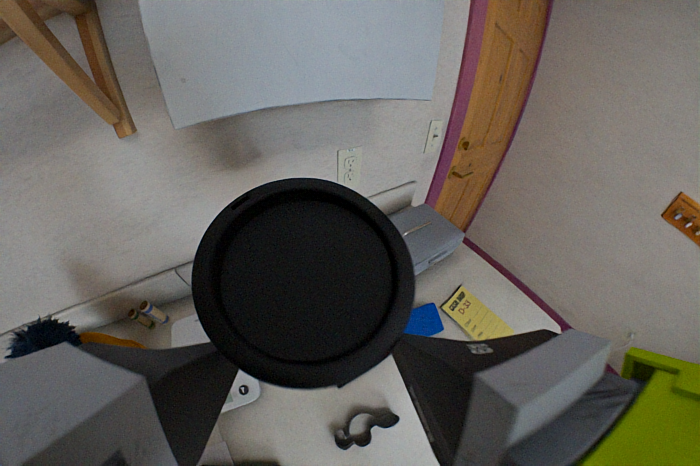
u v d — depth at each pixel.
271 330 0.054
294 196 0.085
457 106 0.485
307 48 0.144
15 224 0.124
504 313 0.332
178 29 0.089
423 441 0.184
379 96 0.211
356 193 0.084
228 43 0.114
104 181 0.206
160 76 0.103
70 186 0.173
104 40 0.110
